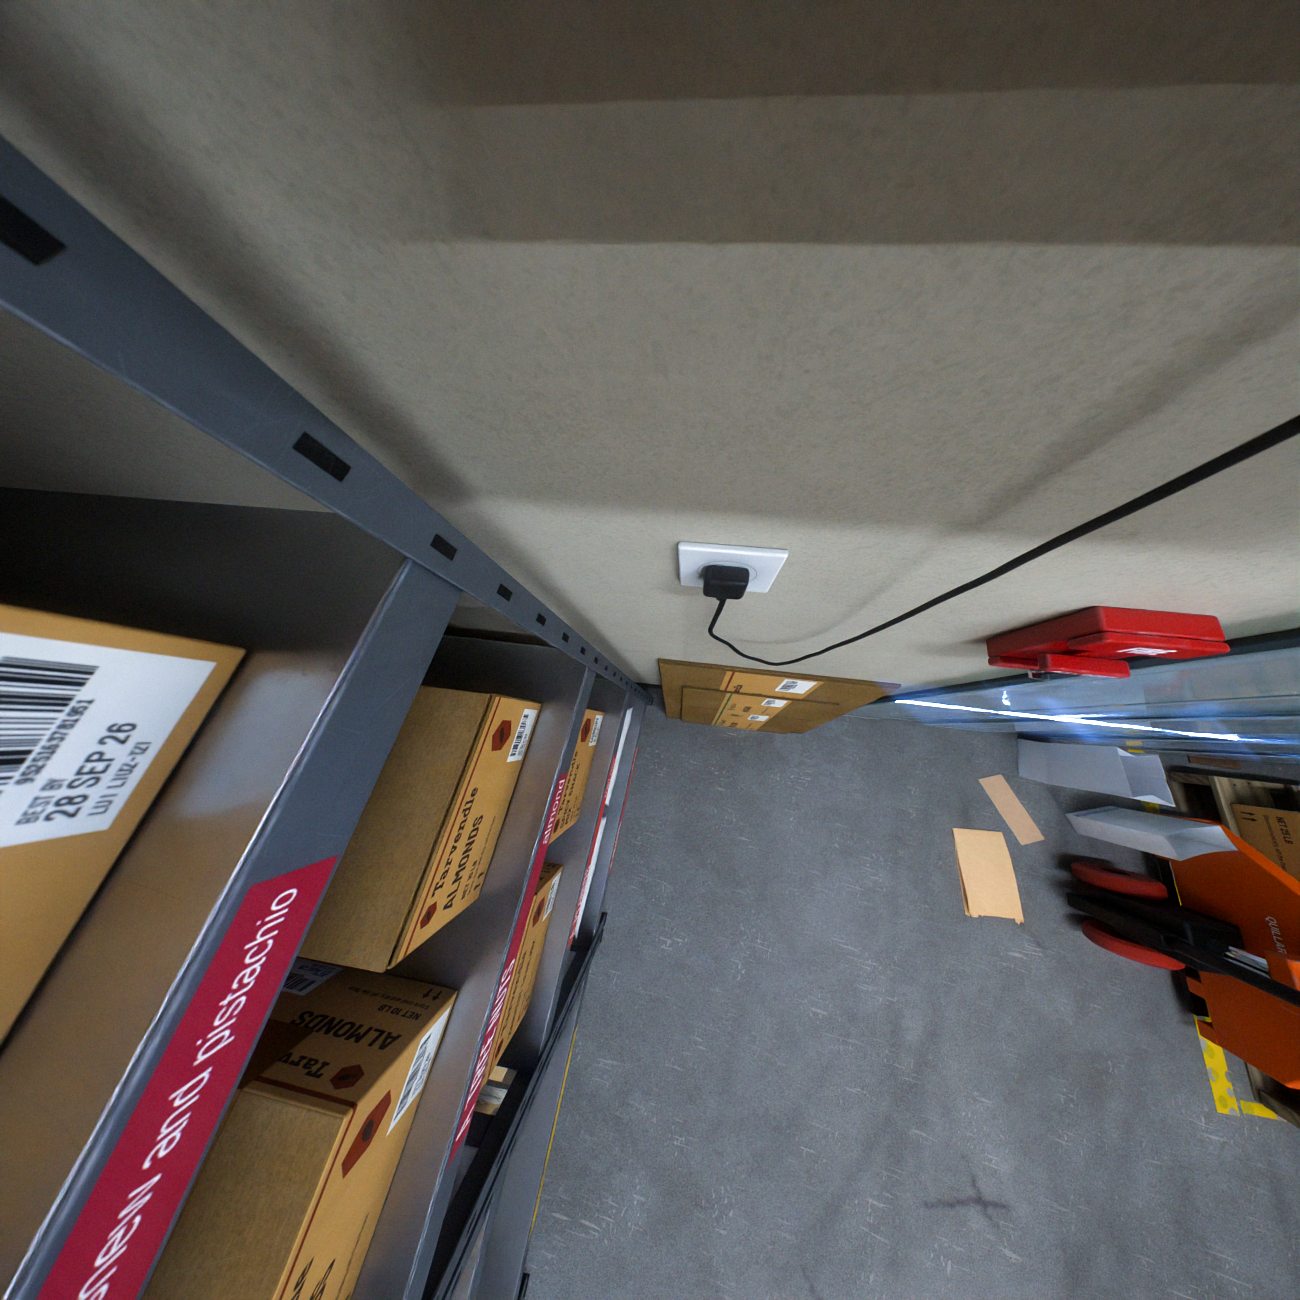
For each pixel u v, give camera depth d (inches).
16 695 4.78
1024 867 47.52
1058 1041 41.31
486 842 17.68
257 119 3.98
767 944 45.75
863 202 4.04
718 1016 43.42
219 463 10.67
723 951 45.68
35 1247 4.39
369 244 4.97
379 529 6.90
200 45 3.55
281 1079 11.89
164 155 4.35
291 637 7.28
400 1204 14.24
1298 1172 36.97
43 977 5.33
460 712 15.61
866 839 49.49
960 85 3.27
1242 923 38.14
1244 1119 38.48
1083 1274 35.22
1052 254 4.26
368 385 7.28
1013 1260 35.72
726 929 46.50
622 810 47.35
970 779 51.64
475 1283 21.04
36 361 7.72
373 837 13.95
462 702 15.77
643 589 16.54
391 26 3.32
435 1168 14.56
